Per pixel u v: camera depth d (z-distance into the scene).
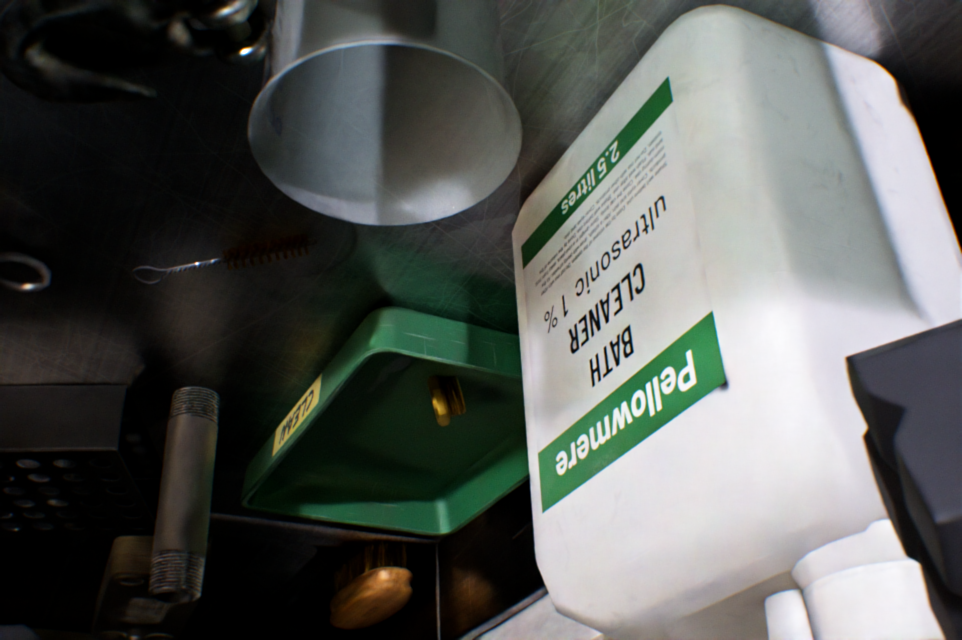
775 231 0.299
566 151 0.414
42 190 0.426
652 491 0.311
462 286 0.502
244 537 0.797
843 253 0.307
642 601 0.328
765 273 0.292
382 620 0.847
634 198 0.352
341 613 0.822
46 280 0.457
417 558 0.835
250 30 0.345
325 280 0.492
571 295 0.380
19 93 0.379
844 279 0.301
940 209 0.345
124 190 0.429
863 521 0.275
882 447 0.070
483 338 0.524
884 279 0.310
